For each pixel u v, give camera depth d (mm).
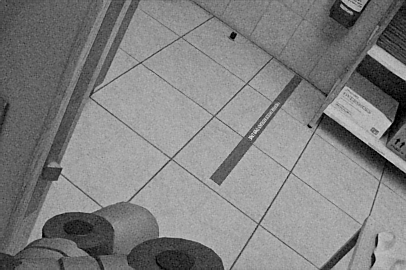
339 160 2693
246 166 2352
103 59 465
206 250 166
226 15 3243
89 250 226
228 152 2372
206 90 2653
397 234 2444
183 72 2686
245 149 2436
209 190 2148
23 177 514
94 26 408
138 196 1973
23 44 448
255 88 2858
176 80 2610
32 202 549
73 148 2014
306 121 2831
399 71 2465
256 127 2597
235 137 2472
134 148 2149
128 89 2407
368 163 2790
